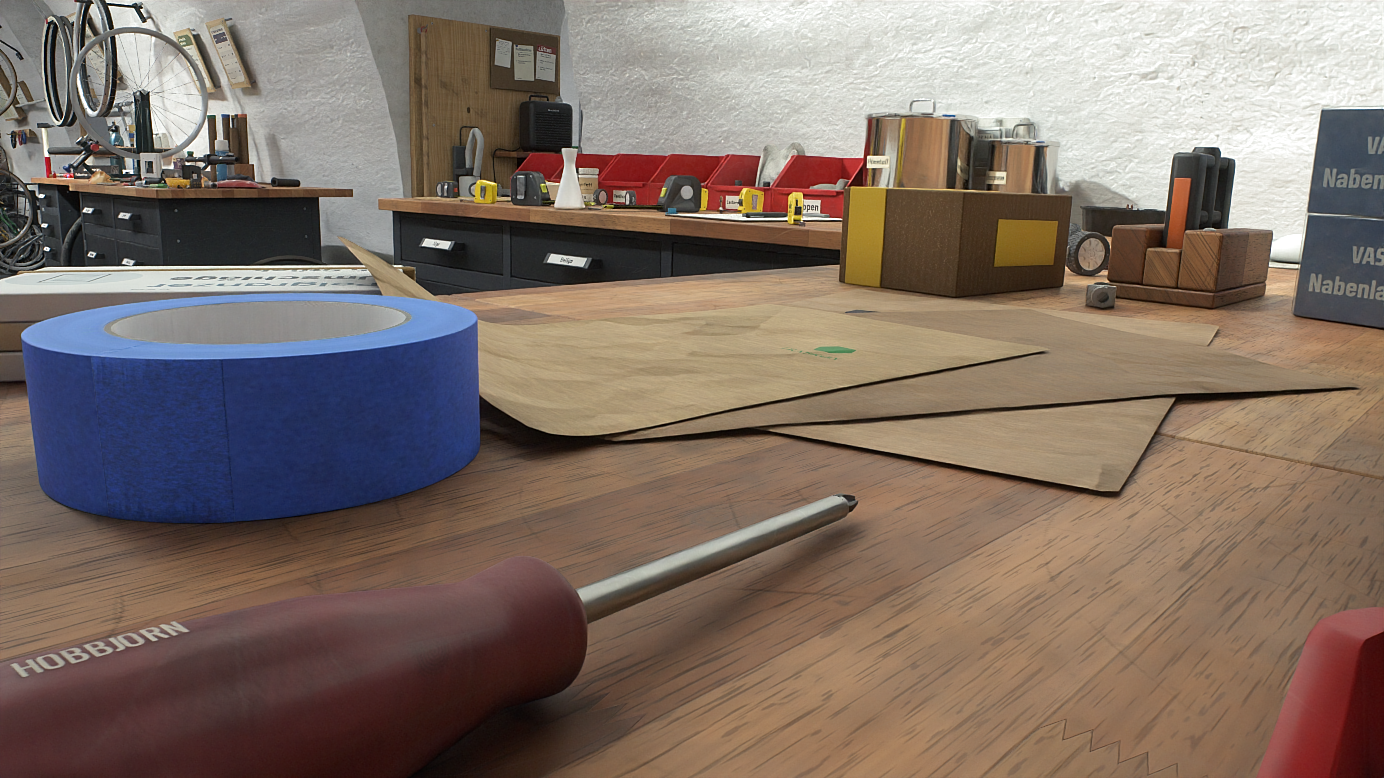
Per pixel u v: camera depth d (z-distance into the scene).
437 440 0.245
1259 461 0.289
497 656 0.127
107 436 0.209
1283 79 1.654
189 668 0.097
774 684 0.154
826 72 2.307
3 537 0.200
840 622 0.176
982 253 0.693
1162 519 0.235
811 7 2.264
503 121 4.146
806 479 0.260
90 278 0.386
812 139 2.400
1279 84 1.662
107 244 3.709
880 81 2.212
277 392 0.212
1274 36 1.632
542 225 2.114
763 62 2.429
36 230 8.842
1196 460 0.288
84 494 0.215
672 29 2.590
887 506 0.240
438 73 3.881
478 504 0.232
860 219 0.734
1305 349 0.508
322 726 0.103
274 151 4.689
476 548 0.205
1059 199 0.754
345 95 3.994
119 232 3.566
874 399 0.343
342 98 4.019
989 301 0.670
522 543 0.209
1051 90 1.936
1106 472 0.265
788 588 0.190
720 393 0.340
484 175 4.126
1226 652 0.167
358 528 0.214
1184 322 0.597
